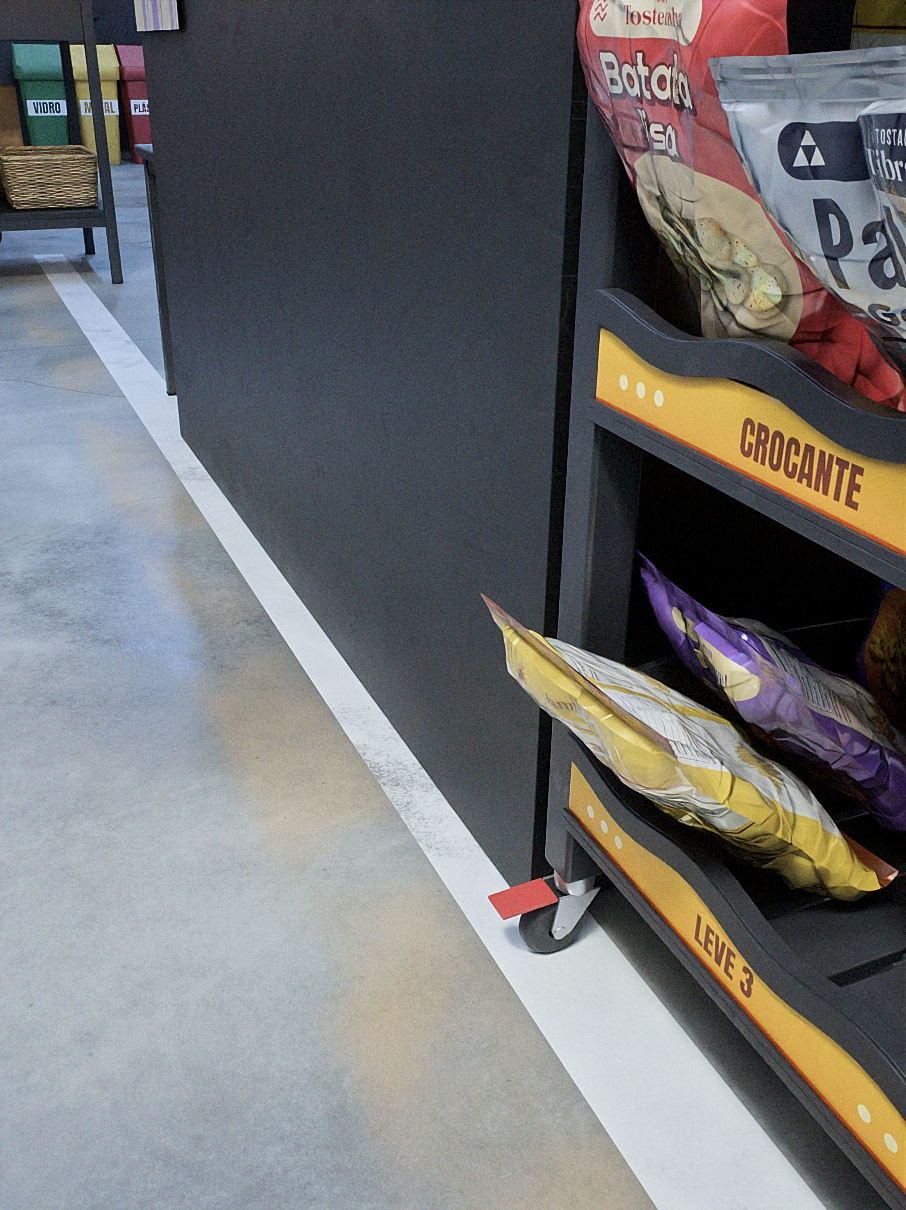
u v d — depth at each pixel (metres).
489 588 0.841
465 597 0.887
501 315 0.747
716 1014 0.793
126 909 0.883
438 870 0.928
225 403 1.573
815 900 0.694
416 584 0.985
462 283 0.795
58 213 3.082
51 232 4.089
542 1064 0.752
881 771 0.641
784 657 0.635
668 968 0.832
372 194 0.925
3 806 1.000
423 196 0.831
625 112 0.528
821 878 0.643
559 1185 0.672
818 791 0.784
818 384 0.476
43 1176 0.673
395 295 0.916
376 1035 0.772
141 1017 0.785
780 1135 0.704
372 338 0.983
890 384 0.516
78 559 1.484
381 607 1.086
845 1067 0.540
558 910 0.819
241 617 1.338
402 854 0.947
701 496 0.778
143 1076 0.740
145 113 6.391
